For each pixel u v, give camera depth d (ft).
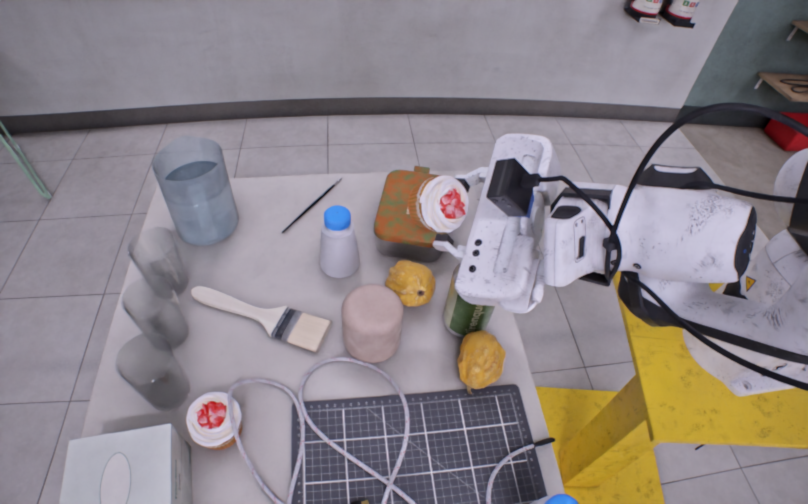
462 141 7.251
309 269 2.395
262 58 6.564
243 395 1.932
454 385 2.036
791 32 7.020
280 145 6.890
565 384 4.676
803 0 6.630
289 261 2.419
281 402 1.927
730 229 1.204
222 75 6.671
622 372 4.800
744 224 1.200
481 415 1.941
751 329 1.262
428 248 2.375
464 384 2.042
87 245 5.408
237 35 6.238
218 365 2.011
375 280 2.379
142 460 1.488
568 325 5.152
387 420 1.901
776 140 8.230
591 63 7.216
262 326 2.158
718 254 1.223
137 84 6.546
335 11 6.177
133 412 1.834
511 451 1.846
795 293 1.097
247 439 1.812
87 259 5.269
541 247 5.896
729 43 7.093
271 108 7.232
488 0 6.285
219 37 6.217
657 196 1.335
